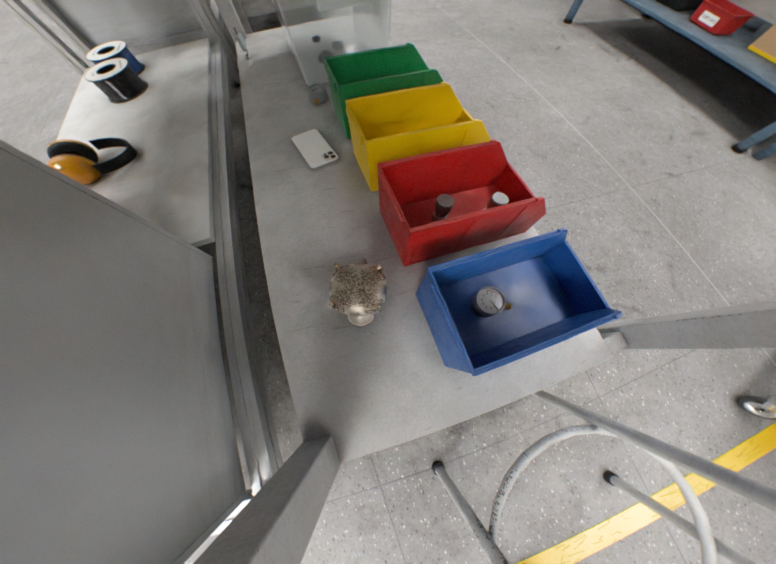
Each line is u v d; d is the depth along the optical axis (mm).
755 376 515
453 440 492
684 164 783
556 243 341
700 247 654
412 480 465
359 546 422
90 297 214
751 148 821
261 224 437
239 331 406
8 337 149
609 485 448
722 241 661
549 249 370
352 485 463
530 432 493
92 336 205
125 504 180
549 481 456
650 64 1043
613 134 837
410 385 337
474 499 449
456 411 323
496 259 316
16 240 169
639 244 659
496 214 308
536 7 1276
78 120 622
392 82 417
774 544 394
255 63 658
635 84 971
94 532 154
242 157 803
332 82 412
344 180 471
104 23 749
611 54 1071
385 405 328
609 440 480
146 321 269
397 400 330
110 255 248
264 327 587
